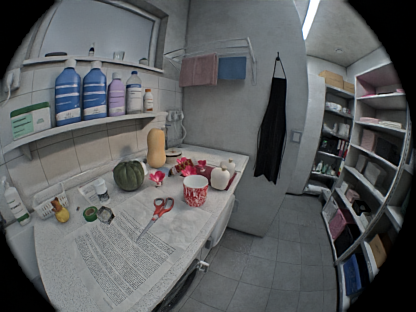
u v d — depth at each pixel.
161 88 0.823
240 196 1.078
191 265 0.396
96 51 0.394
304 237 0.939
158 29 0.656
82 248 0.173
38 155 0.226
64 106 0.255
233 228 1.231
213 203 0.435
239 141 0.945
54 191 0.298
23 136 0.111
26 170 0.165
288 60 0.570
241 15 0.558
